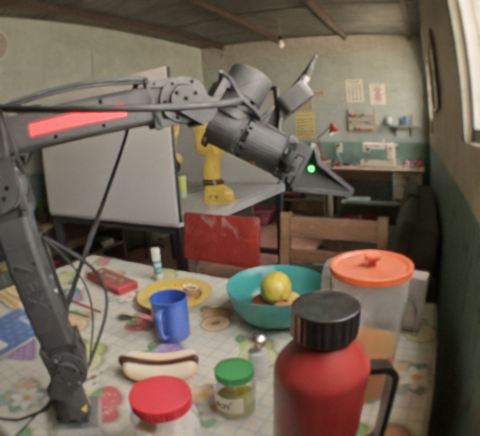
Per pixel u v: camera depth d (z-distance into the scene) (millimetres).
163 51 4183
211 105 330
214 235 1480
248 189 2683
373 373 316
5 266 2240
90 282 1099
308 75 458
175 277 1111
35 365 644
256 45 4445
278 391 310
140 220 1918
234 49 4612
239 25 3645
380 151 4019
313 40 4060
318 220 1269
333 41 3941
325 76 4120
